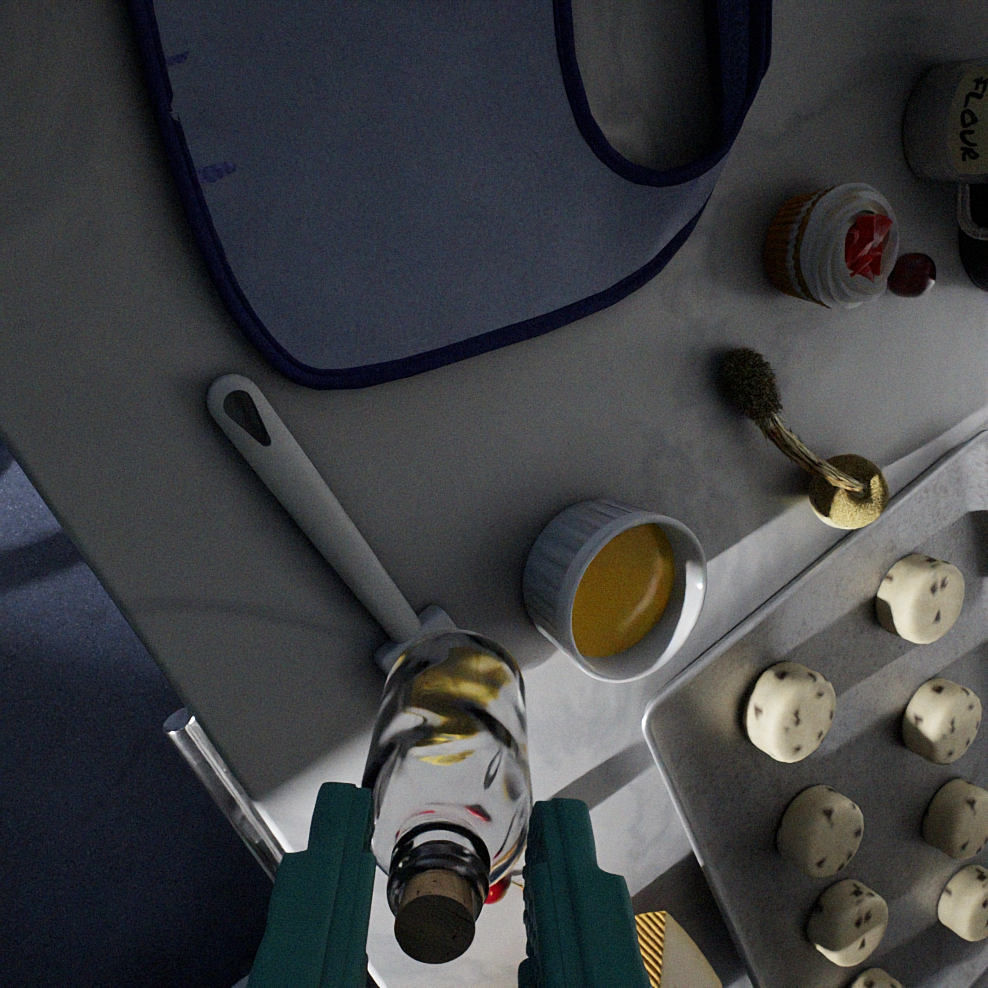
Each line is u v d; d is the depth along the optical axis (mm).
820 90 495
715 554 547
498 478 457
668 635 489
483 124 400
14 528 1197
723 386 509
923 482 595
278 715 430
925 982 815
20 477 1184
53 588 1240
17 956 1347
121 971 1437
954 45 536
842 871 702
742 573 563
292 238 371
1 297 331
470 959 533
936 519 645
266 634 417
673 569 495
